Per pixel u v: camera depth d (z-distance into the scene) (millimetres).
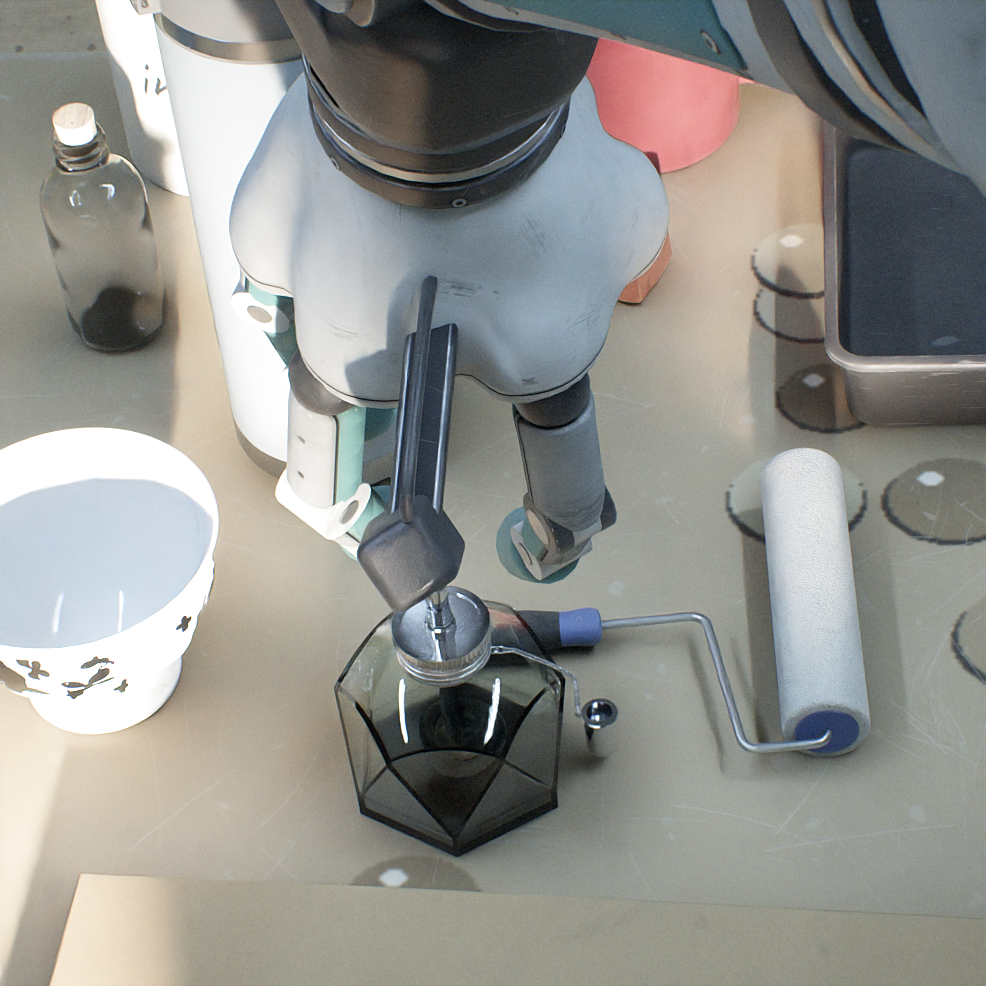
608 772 971
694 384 1095
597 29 458
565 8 455
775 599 991
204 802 977
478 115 608
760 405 1084
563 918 911
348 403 704
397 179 647
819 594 980
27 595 1015
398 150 634
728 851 945
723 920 905
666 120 1160
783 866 939
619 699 992
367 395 687
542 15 480
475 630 924
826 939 897
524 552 773
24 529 1014
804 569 989
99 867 962
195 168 974
